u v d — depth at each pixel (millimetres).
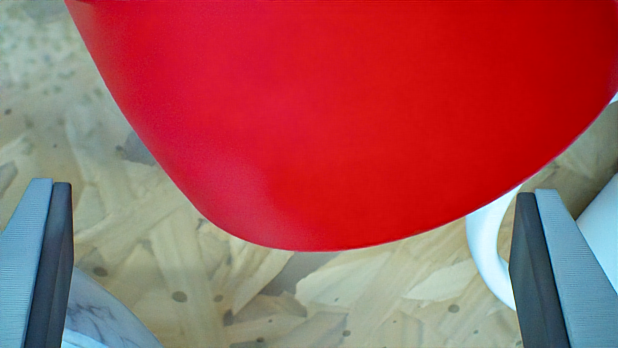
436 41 262
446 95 267
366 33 259
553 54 273
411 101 266
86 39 288
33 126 368
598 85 282
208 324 410
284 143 272
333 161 273
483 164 276
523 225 194
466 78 267
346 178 275
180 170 292
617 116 395
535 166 281
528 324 189
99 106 368
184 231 392
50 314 178
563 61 274
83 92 365
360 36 259
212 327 410
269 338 416
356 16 258
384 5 257
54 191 196
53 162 374
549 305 181
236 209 290
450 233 407
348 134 269
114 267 394
